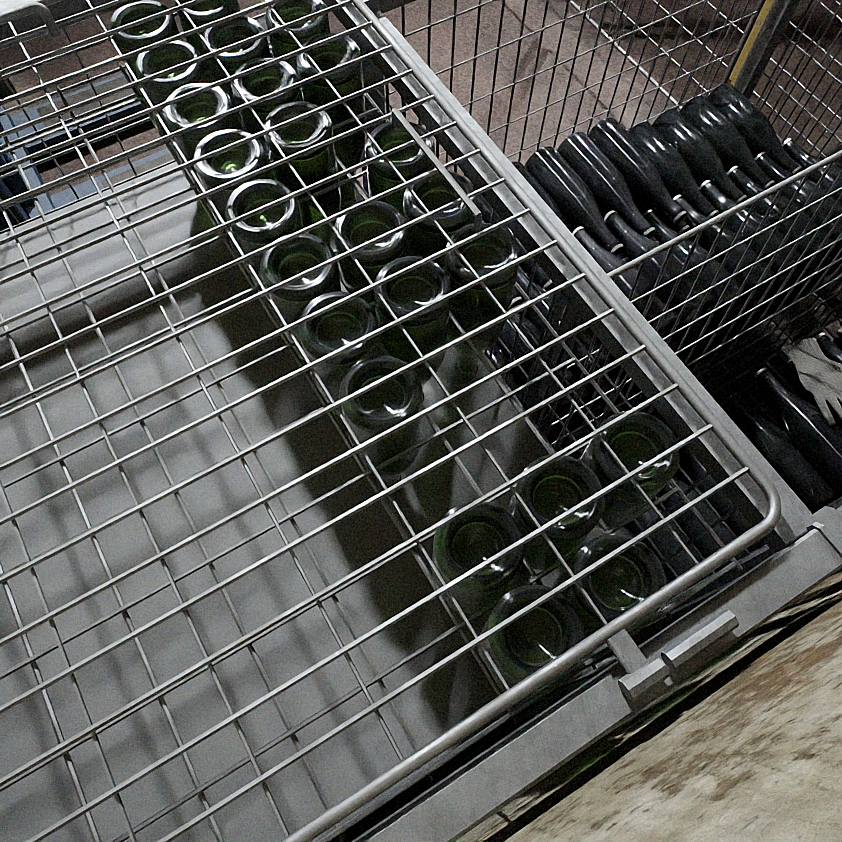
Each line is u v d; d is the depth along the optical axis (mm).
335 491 772
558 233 775
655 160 1708
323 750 871
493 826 657
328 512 998
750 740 401
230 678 905
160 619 603
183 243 768
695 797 366
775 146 1741
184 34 907
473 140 833
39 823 836
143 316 1130
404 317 731
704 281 1560
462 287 748
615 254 1541
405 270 756
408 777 859
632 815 406
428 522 993
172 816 840
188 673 585
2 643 595
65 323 1123
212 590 613
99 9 927
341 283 894
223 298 1146
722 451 697
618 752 618
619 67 2484
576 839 431
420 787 1100
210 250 1185
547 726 583
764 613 626
